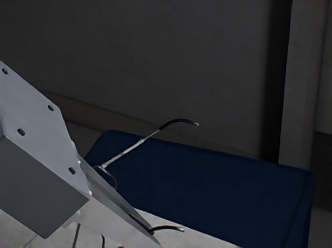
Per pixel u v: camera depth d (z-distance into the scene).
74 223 0.959
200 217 2.075
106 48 2.784
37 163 0.572
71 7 2.784
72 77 2.930
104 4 2.702
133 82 2.789
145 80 2.757
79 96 2.955
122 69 2.789
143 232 0.688
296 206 2.099
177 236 0.935
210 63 2.585
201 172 2.229
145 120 2.839
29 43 2.967
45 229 0.601
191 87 2.668
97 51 2.812
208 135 2.722
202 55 2.587
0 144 0.558
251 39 2.466
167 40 2.633
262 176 2.206
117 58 2.778
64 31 2.850
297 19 2.182
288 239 1.997
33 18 2.900
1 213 0.979
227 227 2.041
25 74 3.051
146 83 2.761
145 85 2.767
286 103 2.320
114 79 2.829
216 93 2.626
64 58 2.909
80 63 2.879
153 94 2.767
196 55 2.600
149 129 2.829
